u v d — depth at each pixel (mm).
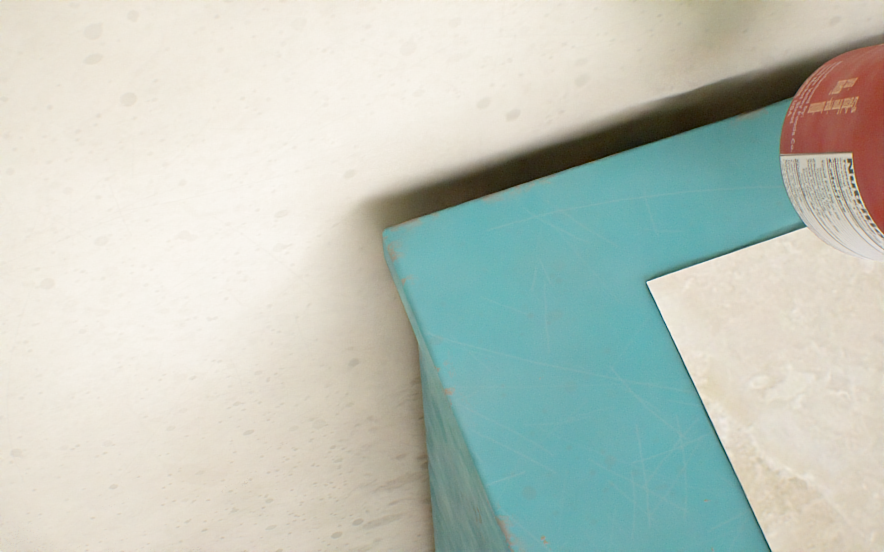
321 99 728
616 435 723
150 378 860
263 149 742
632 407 729
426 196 815
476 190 825
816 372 733
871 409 724
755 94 842
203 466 953
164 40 664
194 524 1007
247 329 854
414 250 767
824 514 702
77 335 806
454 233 770
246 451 956
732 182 780
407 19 706
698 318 746
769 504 705
